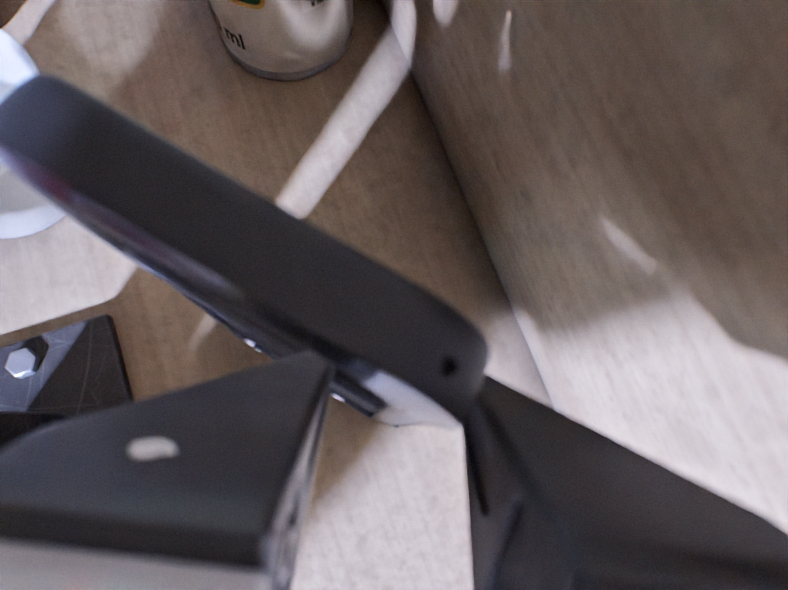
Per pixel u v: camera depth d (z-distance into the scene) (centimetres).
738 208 9.5
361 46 25.3
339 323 6.1
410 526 20.3
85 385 20.2
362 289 6.2
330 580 19.7
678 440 13.8
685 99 9.9
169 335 21.5
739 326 10.4
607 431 17.6
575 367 18.4
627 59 11.0
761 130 8.6
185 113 23.9
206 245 6.3
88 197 6.3
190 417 5.8
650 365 13.9
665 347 13.0
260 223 6.4
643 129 11.2
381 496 20.5
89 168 6.4
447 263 22.9
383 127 24.4
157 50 24.6
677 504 5.4
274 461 5.1
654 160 11.2
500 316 22.5
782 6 7.6
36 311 21.4
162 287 21.9
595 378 17.2
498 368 22.0
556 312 18.4
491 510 6.7
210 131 23.8
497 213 20.5
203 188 6.5
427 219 23.4
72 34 24.6
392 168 23.9
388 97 24.7
